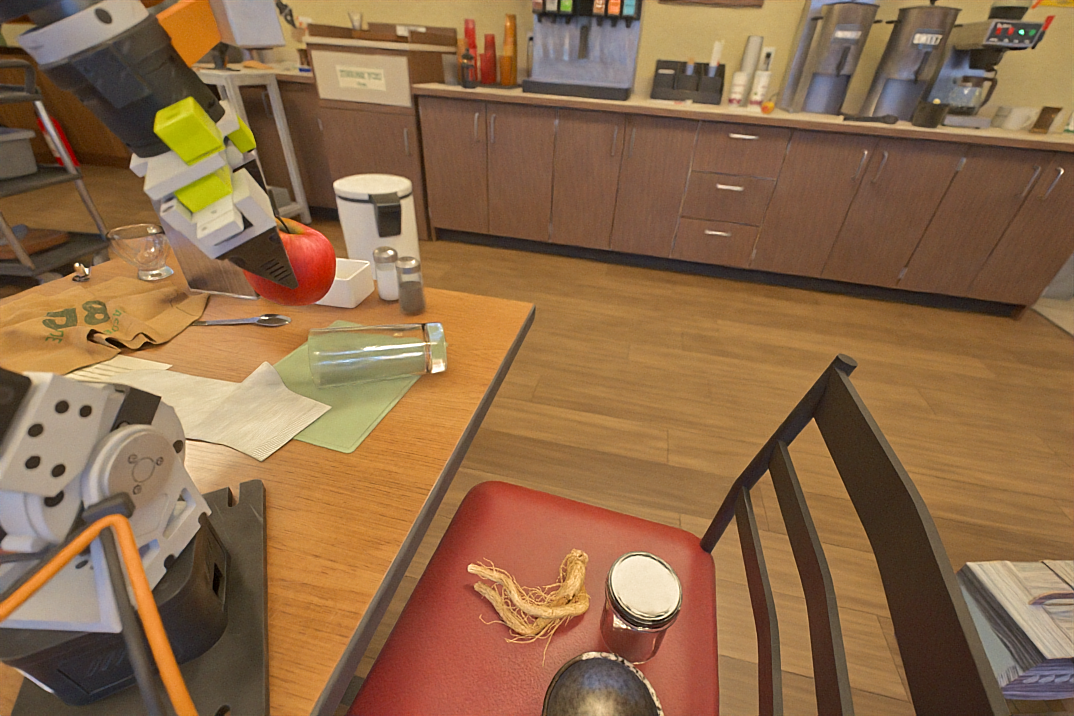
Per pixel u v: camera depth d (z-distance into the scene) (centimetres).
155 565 25.8
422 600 59.0
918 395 185.2
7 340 54.4
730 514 62.0
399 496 41.3
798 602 110.0
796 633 103.9
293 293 33.5
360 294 70.4
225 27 24.2
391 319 67.5
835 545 124.1
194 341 59.7
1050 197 214.3
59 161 385.9
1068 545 128.6
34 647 23.2
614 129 237.3
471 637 55.1
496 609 57.4
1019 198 217.0
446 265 266.3
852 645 102.5
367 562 35.9
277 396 51.0
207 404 49.4
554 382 177.8
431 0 283.7
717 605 108.2
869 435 39.3
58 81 22.4
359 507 40.0
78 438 21.1
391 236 186.7
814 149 223.5
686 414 166.4
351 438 46.7
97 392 21.9
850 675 97.3
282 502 40.0
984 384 195.0
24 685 27.1
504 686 51.0
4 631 23.7
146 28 22.9
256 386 49.4
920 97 225.0
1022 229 223.6
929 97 241.5
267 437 45.9
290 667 29.6
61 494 21.2
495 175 263.4
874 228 237.1
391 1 288.5
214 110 26.4
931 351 216.0
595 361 191.8
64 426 20.5
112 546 21.2
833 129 214.7
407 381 55.2
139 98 22.9
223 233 22.8
